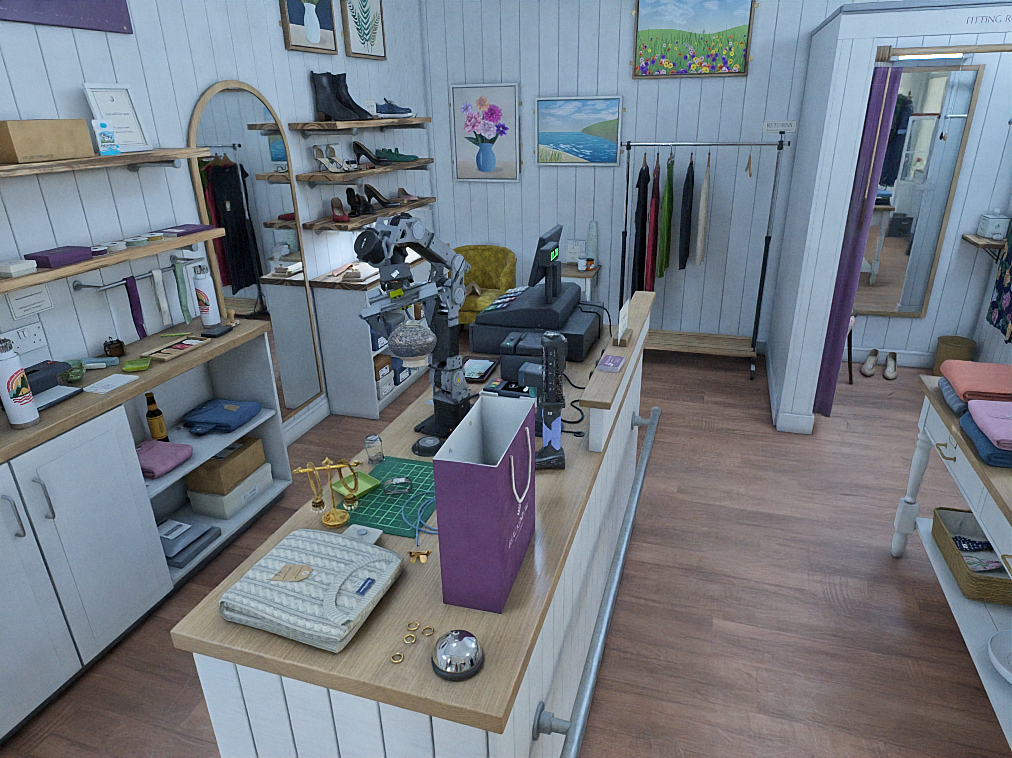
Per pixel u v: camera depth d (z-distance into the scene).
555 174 4.871
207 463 2.849
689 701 2.076
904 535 2.656
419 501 1.495
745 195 4.535
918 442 2.516
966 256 4.274
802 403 3.670
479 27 4.644
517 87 4.686
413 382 4.525
